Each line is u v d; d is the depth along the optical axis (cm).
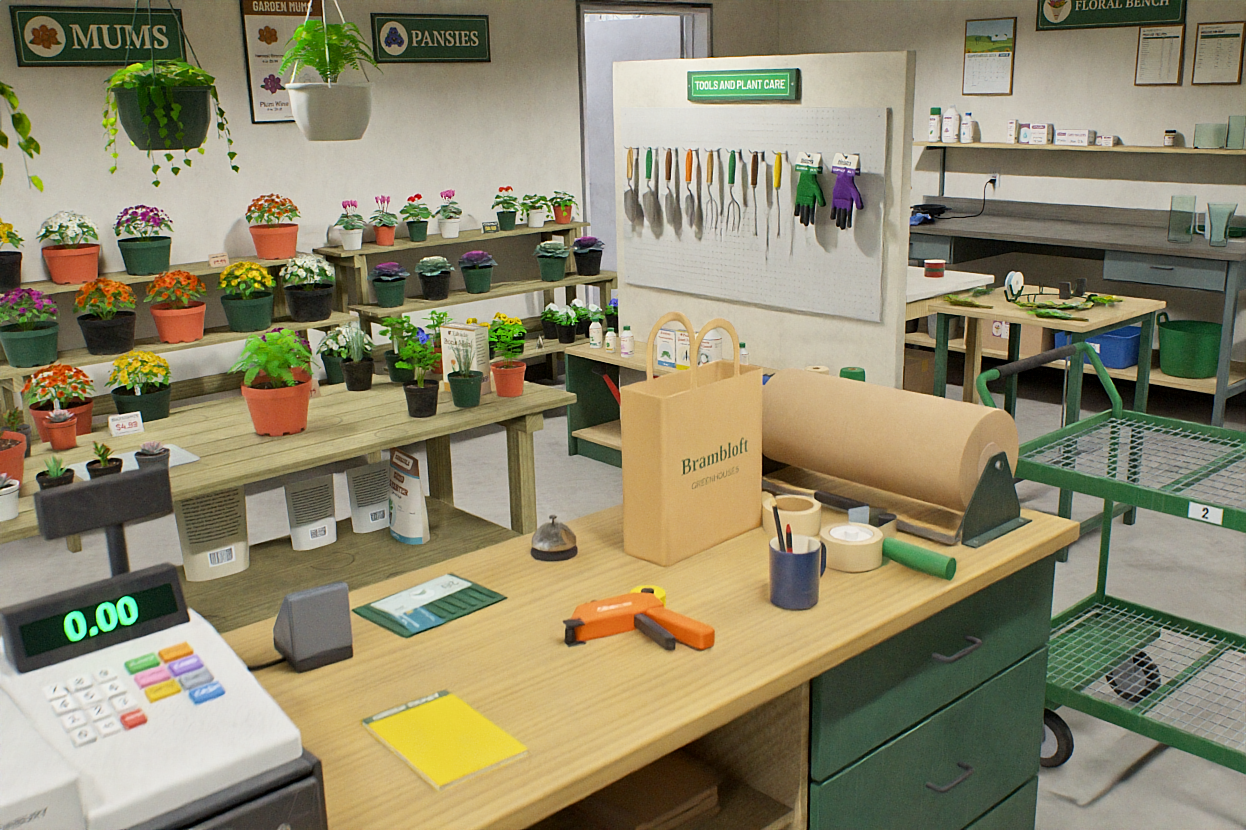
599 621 180.1
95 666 134.4
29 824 112.2
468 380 377.7
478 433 618.5
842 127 462.8
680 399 201.5
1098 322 419.1
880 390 230.8
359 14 604.6
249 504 521.0
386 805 140.3
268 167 587.5
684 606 191.3
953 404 219.7
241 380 596.7
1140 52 635.5
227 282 533.4
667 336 519.3
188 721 129.1
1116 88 650.4
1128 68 643.5
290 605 169.1
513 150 682.9
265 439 351.9
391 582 203.1
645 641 179.7
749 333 522.0
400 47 621.4
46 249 517.8
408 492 389.7
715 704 161.2
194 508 364.6
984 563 205.2
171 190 558.0
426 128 642.5
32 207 519.5
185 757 124.5
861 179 461.0
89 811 116.5
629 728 155.7
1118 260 594.9
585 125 713.9
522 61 675.8
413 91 633.1
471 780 144.9
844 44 773.7
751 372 214.4
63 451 344.7
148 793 119.8
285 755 129.5
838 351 487.8
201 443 349.4
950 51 719.1
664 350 522.3
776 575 188.5
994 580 205.2
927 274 504.7
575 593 197.1
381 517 407.4
